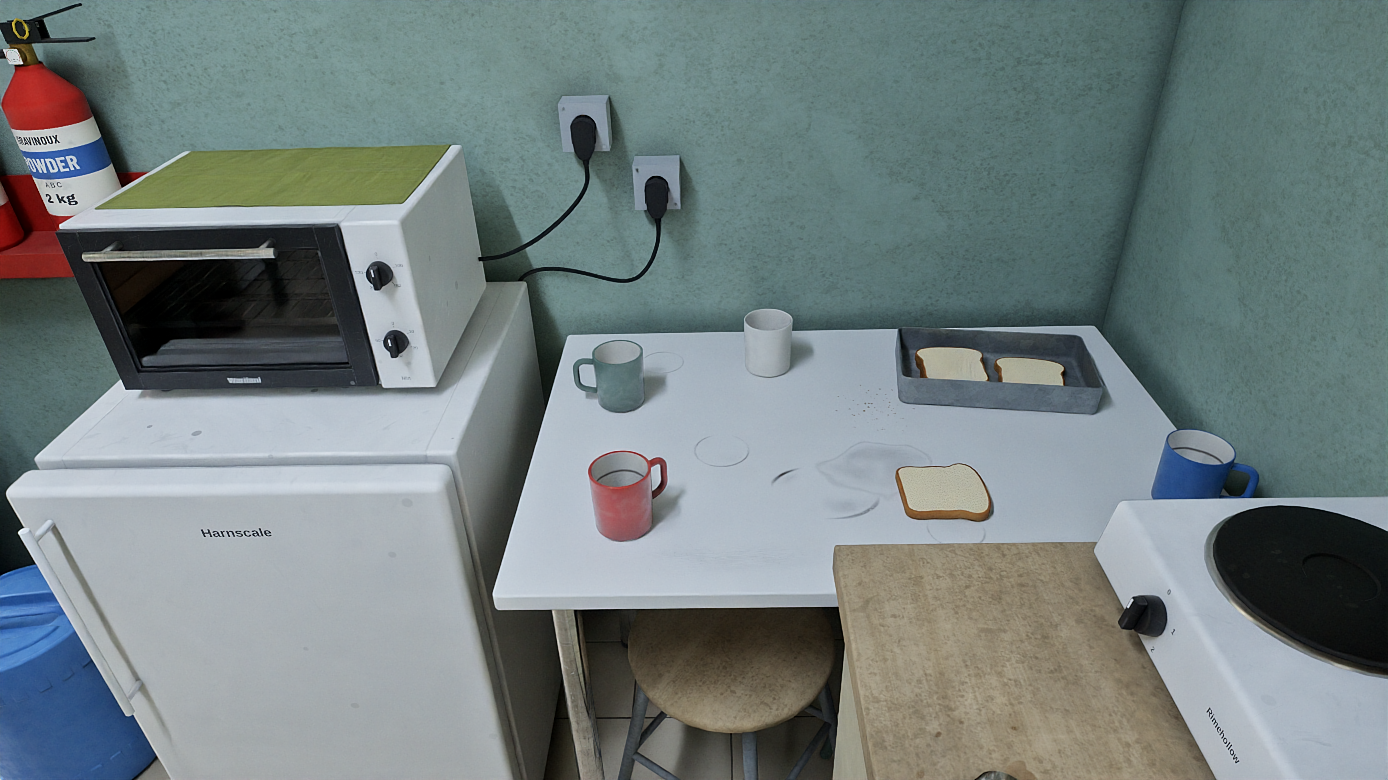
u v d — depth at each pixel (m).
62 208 1.381
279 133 1.436
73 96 1.337
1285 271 1.090
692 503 1.180
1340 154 0.991
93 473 1.095
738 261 1.550
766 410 1.367
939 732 0.684
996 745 0.673
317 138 1.440
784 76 1.379
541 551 1.107
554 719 1.768
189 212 1.123
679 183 1.429
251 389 1.250
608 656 1.902
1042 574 0.827
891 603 0.801
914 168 1.456
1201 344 1.283
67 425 1.759
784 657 1.320
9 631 1.545
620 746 1.711
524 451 1.499
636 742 1.447
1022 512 1.146
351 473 1.080
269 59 1.374
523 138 1.436
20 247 1.466
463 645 1.206
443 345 1.241
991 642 0.759
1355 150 0.968
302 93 1.401
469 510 1.167
